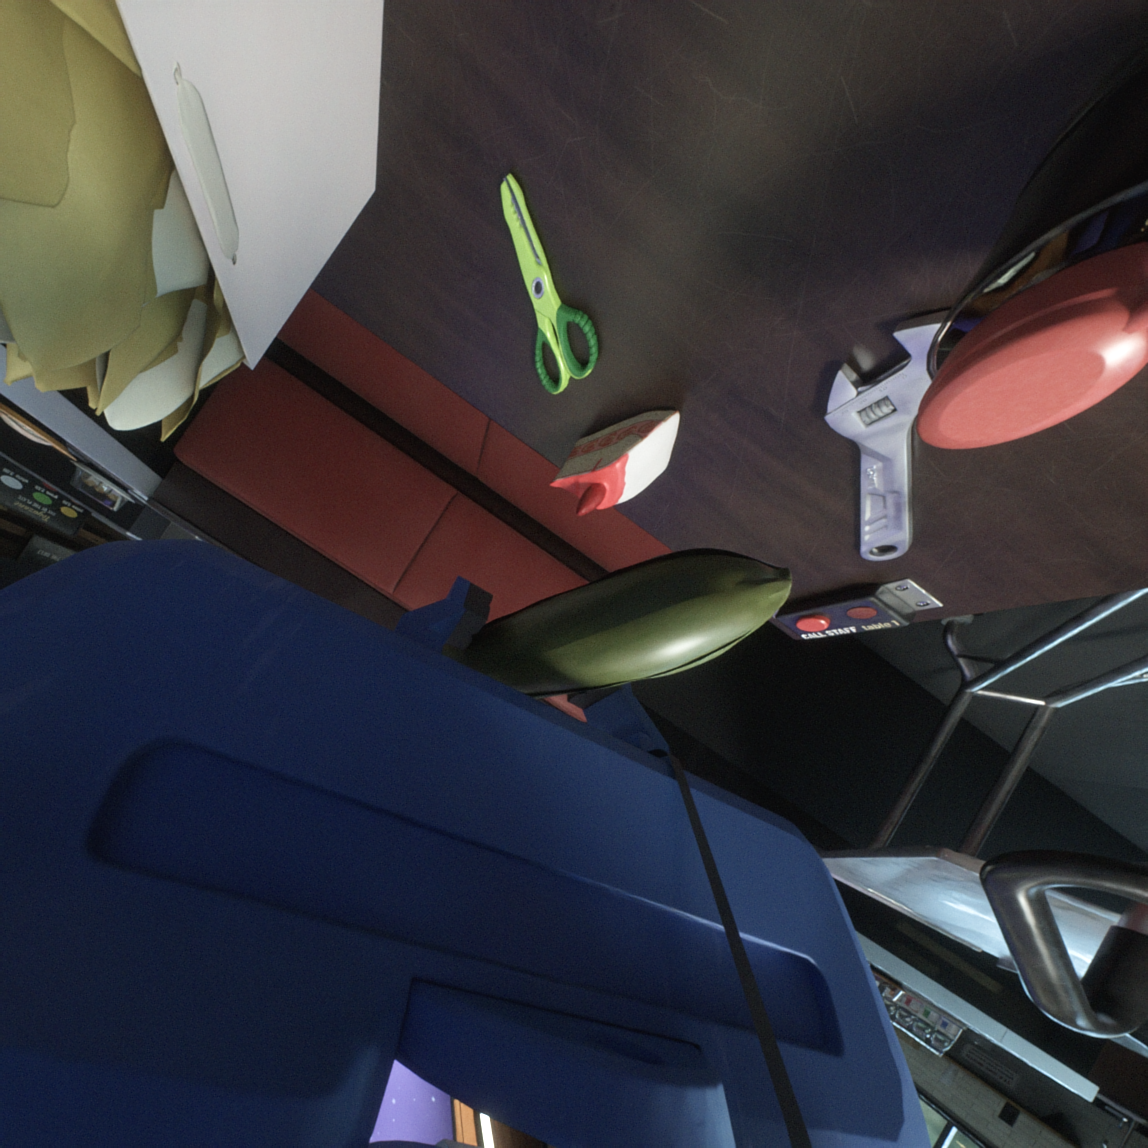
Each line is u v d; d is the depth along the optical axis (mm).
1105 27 115
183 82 137
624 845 62
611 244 222
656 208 199
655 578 73
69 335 162
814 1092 52
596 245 226
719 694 1102
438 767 54
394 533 840
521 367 324
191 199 163
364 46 194
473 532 856
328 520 827
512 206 228
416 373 697
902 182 155
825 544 312
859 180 160
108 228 152
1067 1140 2638
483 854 52
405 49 199
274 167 188
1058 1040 1240
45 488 3400
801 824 1134
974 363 114
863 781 1153
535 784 60
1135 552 213
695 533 378
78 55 124
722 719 1104
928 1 125
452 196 244
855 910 1157
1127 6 112
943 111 139
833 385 215
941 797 1181
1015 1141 2858
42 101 121
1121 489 195
